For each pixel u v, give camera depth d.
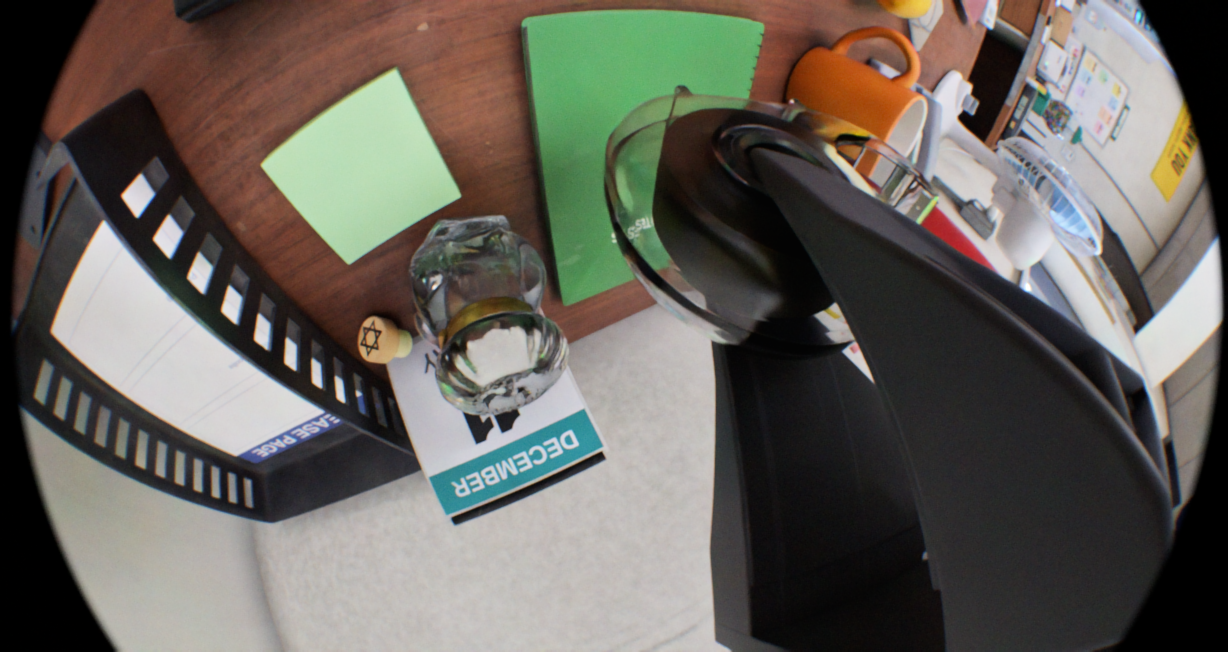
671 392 0.329
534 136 0.166
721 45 0.157
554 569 0.235
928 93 0.260
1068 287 0.548
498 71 0.131
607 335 0.366
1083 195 0.150
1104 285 0.375
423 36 0.100
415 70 0.110
